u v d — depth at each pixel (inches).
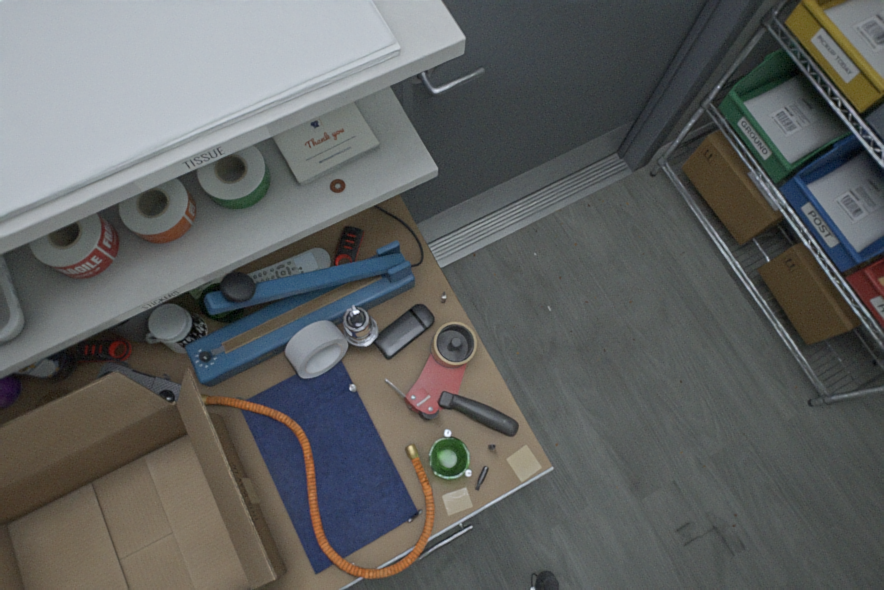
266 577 29.48
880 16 56.48
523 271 85.81
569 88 64.58
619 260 86.75
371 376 45.18
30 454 32.59
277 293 37.59
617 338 83.29
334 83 20.50
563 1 49.87
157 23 20.58
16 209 18.40
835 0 58.88
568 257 86.66
